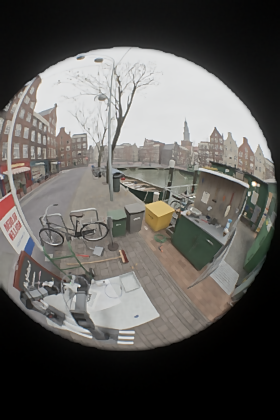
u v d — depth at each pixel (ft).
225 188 3.203
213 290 1.779
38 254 4.444
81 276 1.457
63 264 4.476
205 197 4.686
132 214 6.963
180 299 2.348
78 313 0.518
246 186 1.662
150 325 1.220
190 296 2.273
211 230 3.485
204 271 3.189
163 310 2.000
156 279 3.975
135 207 7.440
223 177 2.993
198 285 2.730
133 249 6.290
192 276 3.503
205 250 3.485
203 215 4.843
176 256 5.299
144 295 1.633
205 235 3.626
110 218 5.578
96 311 1.085
